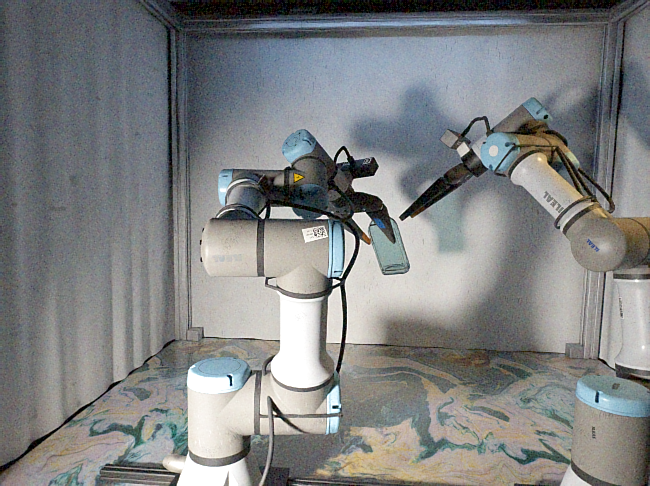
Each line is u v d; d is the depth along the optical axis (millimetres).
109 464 755
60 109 896
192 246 1487
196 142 1453
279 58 1407
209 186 1462
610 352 1302
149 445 851
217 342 1457
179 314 1465
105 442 859
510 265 1395
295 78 1408
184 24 1371
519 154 708
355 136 1408
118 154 1114
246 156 1447
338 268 544
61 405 920
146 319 1292
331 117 1407
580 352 1362
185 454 823
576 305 1394
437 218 1409
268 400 608
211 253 526
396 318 1449
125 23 1138
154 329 1332
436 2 2074
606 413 567
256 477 647
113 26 1084
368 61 1381
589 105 1336
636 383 607
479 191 1390
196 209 1475
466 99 1362
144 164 1256
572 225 635
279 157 1436
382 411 1003
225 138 1440
